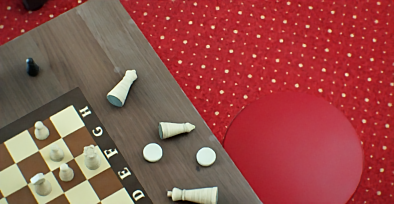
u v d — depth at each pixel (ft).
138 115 4.927
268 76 7.755
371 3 8.173
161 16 8.060
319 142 5.811
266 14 8.087
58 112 4.929
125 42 5.168
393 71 7.799
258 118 5.896
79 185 4.708
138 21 8.030
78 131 4.871
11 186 4.697
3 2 8.126
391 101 7.644
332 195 5.621
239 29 8.000
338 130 5.858
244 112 5.918
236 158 5.747
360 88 7.706
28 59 4.932
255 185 5.652
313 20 8.062
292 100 5.969
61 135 4.857
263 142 5.807
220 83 7.713
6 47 5.143
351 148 5.791
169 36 7.952
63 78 5.041
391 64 7.836
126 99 4.977
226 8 8.114
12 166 4.757
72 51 5.133
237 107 7.595
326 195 5.620
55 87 5.010
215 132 7.472
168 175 4.746
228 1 8.155
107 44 5.160
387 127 7.514
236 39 7.945
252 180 5.669
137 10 8.091
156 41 7.923
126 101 4.970
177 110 4.946
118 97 4.855
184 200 4.634
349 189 5.642
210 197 4.571
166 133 4.778
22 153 4.798
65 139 4.845
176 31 7.980
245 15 8.078
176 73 7.758
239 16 8.071
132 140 4.848
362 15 8.101
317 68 7.803
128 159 4.790
